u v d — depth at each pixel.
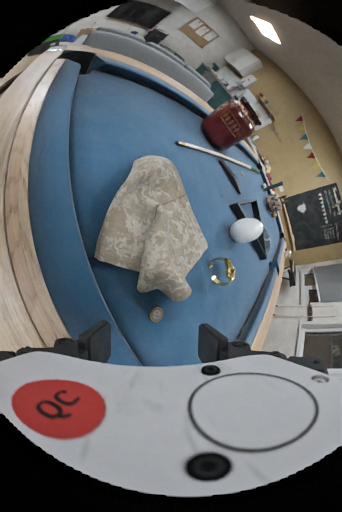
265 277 0.615
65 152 0.098
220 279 0.322
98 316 0.105
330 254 2.082
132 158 0.204
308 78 0.750
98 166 0.159
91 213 0.148
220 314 0.299
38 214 0.078
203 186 0.347
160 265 0.165
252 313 0.422
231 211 0.444
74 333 0.083
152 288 0.184
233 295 0.356
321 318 1.107
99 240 0.142
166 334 0.191
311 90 0.971
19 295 0.058
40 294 0.071
